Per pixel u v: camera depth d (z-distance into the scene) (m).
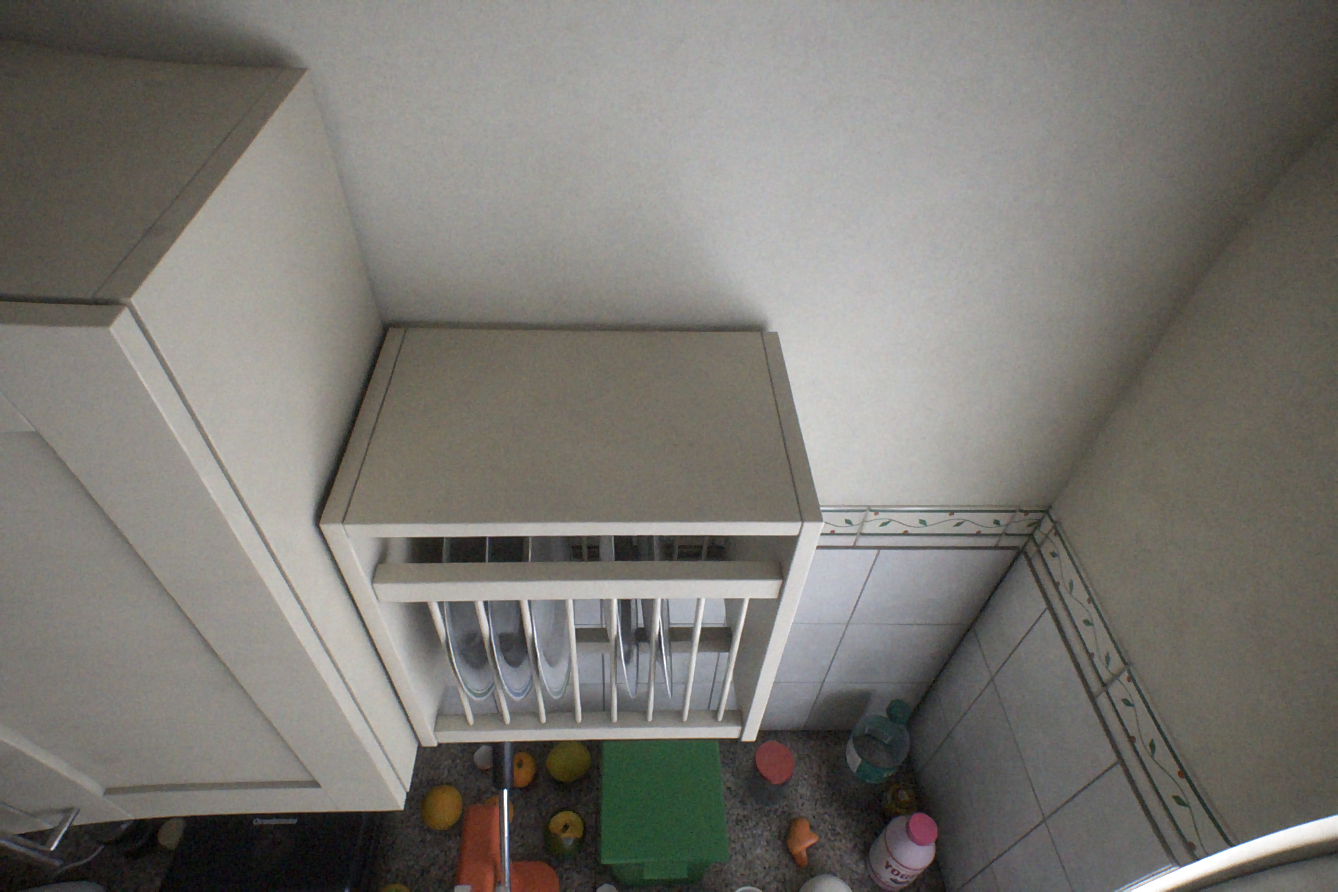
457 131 0.616
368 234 0.682
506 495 0.594
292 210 0.539
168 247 0.392
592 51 0.575
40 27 0.565
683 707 0.847
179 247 0.401
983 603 1.146
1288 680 0.659
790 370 0.810
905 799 1.317
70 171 0.443
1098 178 0.660
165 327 0.388
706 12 0.557
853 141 0.630
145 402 0.383
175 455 0.412
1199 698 0.746
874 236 0.695
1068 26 0.572
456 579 0.642
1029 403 0.856
